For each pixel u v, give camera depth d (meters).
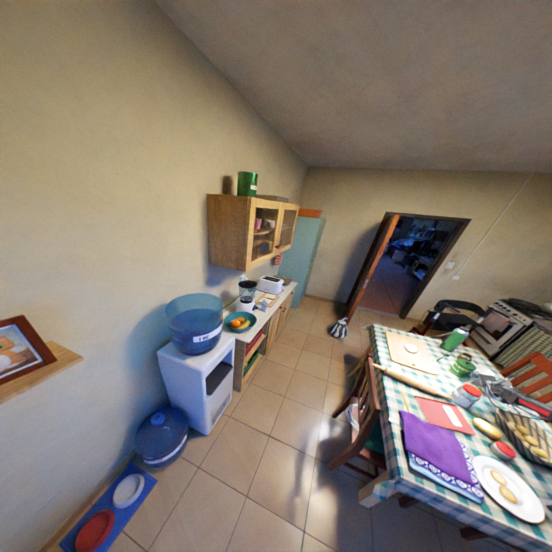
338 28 0.619
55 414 0.708
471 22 0.562
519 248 2.217
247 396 1.610
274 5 0.567
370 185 2.459
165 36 0.644
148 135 0.693
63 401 0.719
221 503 1.025
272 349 2.167
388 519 1.025
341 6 0.552
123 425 1.035
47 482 0.761
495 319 2.318
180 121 0.784
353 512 1.037
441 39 0.623
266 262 2.303
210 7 0.590
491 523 0.664
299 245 2.591
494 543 0.979
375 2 0.534
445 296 2.720
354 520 1.010
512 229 2.167
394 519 1.026
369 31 0.619
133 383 1.004
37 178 0.491
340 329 2.371
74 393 0.746
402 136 1.382
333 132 1.426
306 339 2.388
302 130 1.443
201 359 0.979
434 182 2.227
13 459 0.635
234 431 1.354
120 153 0.634
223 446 1.265
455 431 0.923
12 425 0.604
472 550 0.952
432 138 1.369
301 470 1.185
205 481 1.100
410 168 2.223
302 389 1.719
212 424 1.305
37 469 0.712
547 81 0.755
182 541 0.901
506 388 0.885
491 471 0.777
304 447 1.301
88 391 0.795
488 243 2.296
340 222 2.783
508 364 2.092
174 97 0.733
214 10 0.599
